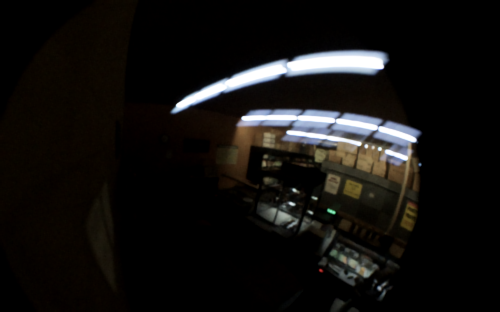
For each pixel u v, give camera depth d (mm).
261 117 4640
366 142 3359
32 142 80
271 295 1057
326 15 266
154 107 4096
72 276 131
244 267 1460
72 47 97
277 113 3899
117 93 1061
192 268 828
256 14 565
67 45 80
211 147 5528
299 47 822
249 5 478
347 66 702
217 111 5047
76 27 71
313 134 5898
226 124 5557
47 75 72
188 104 4227
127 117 3789
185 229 2405
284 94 2260
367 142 3285
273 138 5788
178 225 3568
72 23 55
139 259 844
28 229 66
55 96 110
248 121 6059
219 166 5960
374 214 2159
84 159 302
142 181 3897
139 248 1183
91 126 353
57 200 146
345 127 2907
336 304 750
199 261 894
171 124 4539
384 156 2007
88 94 265
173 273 780
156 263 839
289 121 4638
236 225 3034
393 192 1605
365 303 584
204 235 2378
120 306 330
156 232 1457
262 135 6045
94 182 412
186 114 4676
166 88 2710
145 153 4405
